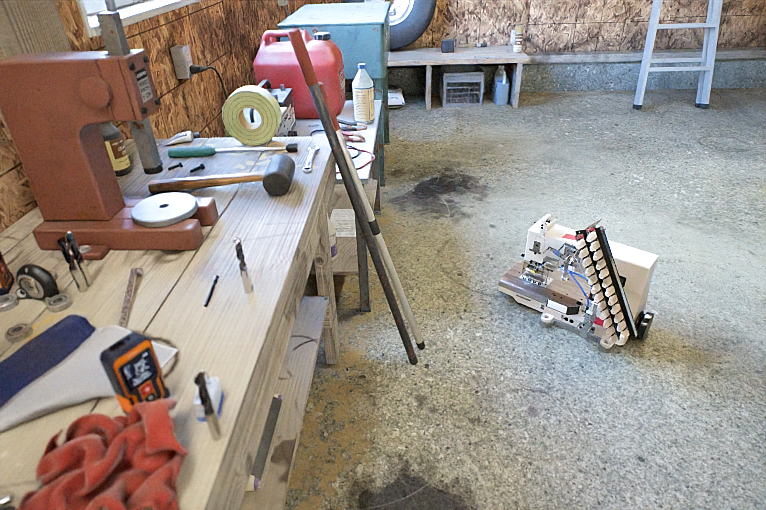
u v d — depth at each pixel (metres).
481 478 1.381
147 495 0.497
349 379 1.703
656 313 1.934
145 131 0.875
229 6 2.332
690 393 1.603
